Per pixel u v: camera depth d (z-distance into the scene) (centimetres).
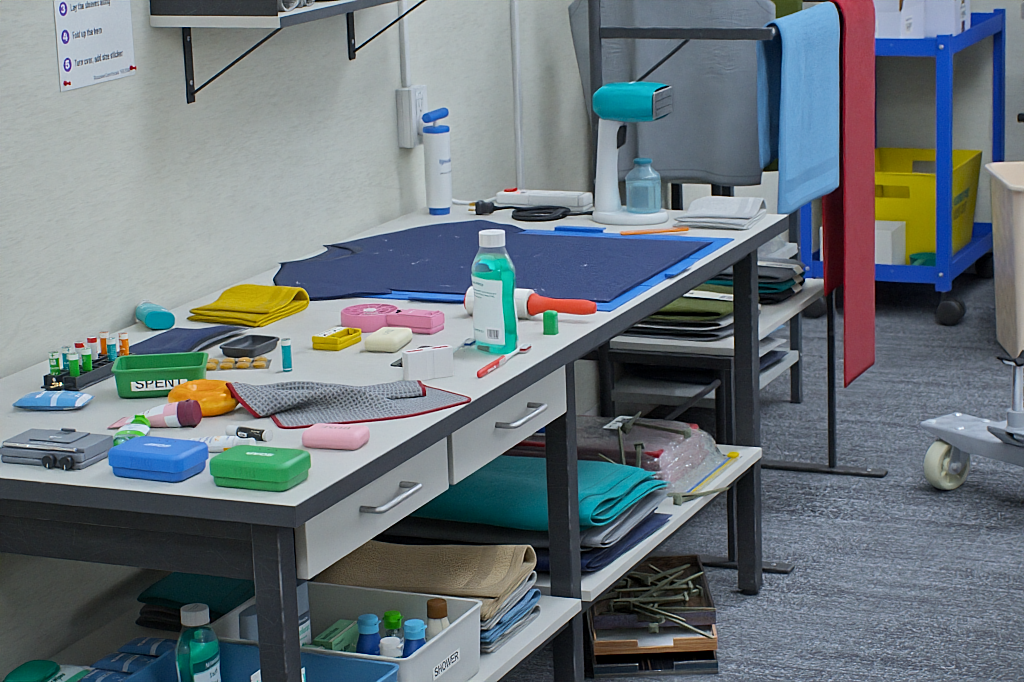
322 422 341.8
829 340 570.7
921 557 515.4
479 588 384.3
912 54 706.8
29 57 380.4
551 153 571.0
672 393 599.0
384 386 354.4
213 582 400.8
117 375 358.1
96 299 401.3
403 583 390.1
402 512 342.3
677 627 468.9
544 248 454.6
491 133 539.6
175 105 419.9
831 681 448.9
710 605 466.9
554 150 572.5
